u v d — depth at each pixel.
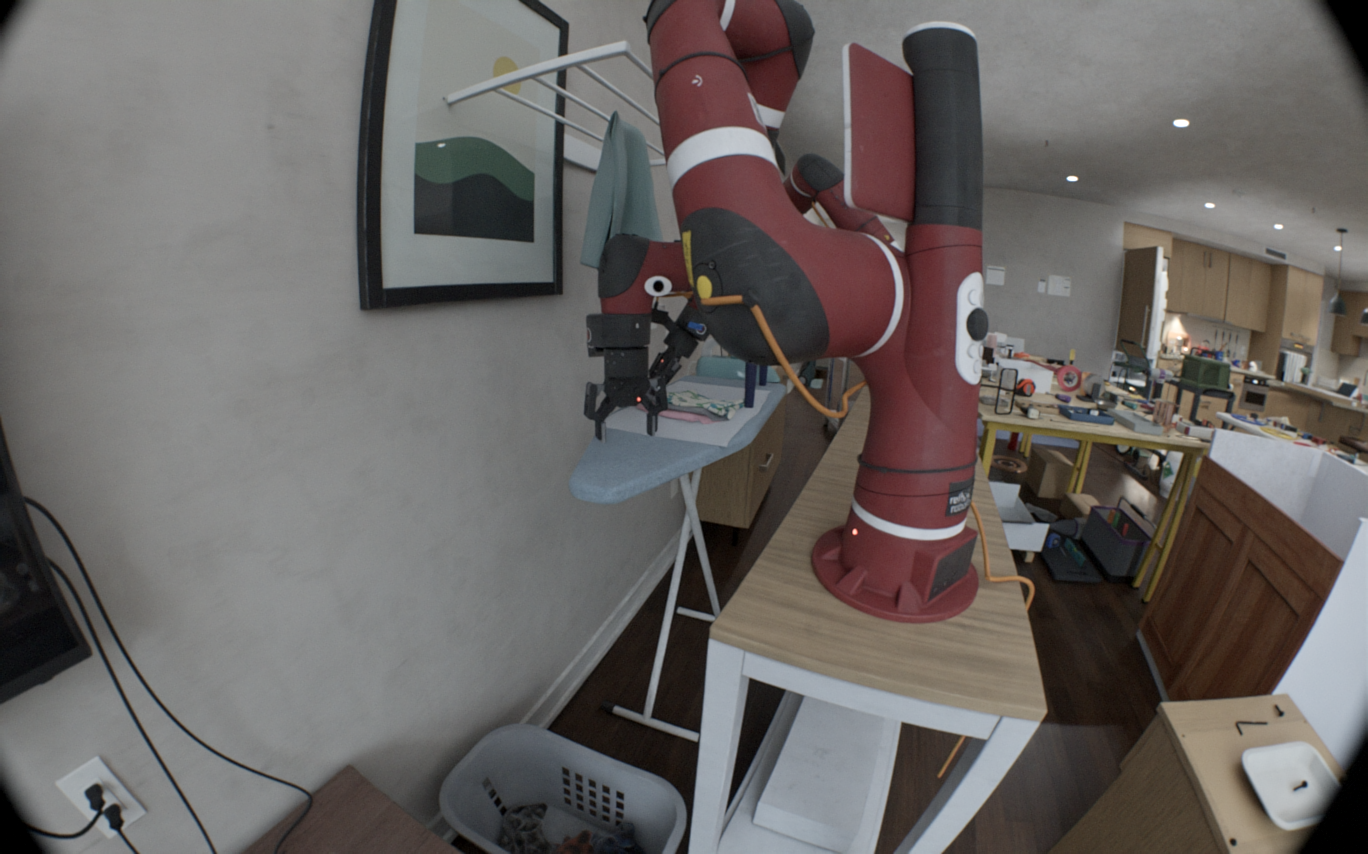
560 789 0.843
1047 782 0.766
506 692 0.972
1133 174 2.495
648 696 1.150
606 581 1.433
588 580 1.320
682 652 1.432
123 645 0.243
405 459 0.691
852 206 0.372
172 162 0.293
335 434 0.565
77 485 0.238
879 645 0.385
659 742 1.078
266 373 0.458
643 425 0.971
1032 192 3.867
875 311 0.401
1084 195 3.460
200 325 0.368
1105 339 3.878
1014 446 3.295
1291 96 0.705
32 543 0.158
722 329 0.387
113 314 0.268
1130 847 0.352
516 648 1.006
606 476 0.714
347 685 0.571
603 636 1.417
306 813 0.411
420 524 0.728
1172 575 1.047
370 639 0.623
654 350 1.593
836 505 0.678
